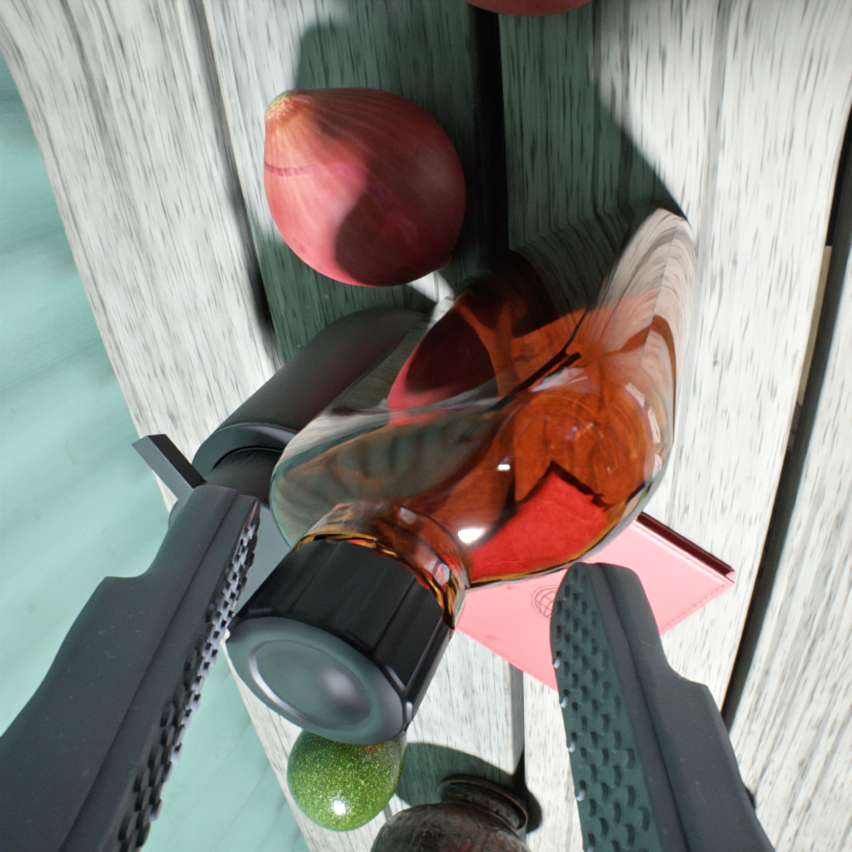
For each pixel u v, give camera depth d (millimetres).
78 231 347
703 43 205
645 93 219
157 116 292
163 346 369
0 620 373
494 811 472
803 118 205
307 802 370
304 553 103
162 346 370
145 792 66
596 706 93
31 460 383
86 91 298
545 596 350
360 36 243
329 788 366
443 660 429
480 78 239
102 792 60
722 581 303
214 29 261
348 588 95
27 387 366
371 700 94
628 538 310
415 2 229
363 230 212
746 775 385
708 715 85
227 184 303
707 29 202
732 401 267
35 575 389
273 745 591
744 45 201
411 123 209
